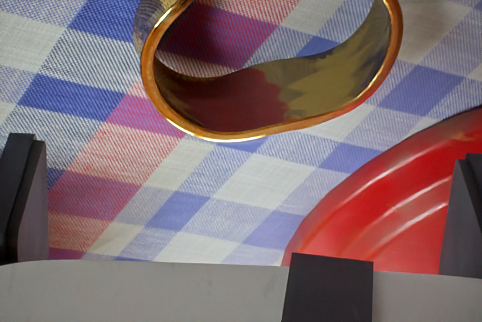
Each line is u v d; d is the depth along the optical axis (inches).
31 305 7.03
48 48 12.11
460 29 13.25
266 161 14.51
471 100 14.40
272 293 7.21
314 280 7.27
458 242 9.68
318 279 7.28
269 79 12.83
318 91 12.66
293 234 15.98
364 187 14.72
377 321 7.03
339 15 12.64
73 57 12.30
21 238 8.78
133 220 14.96
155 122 13.45
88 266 7.37
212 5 12.10
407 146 14.49
